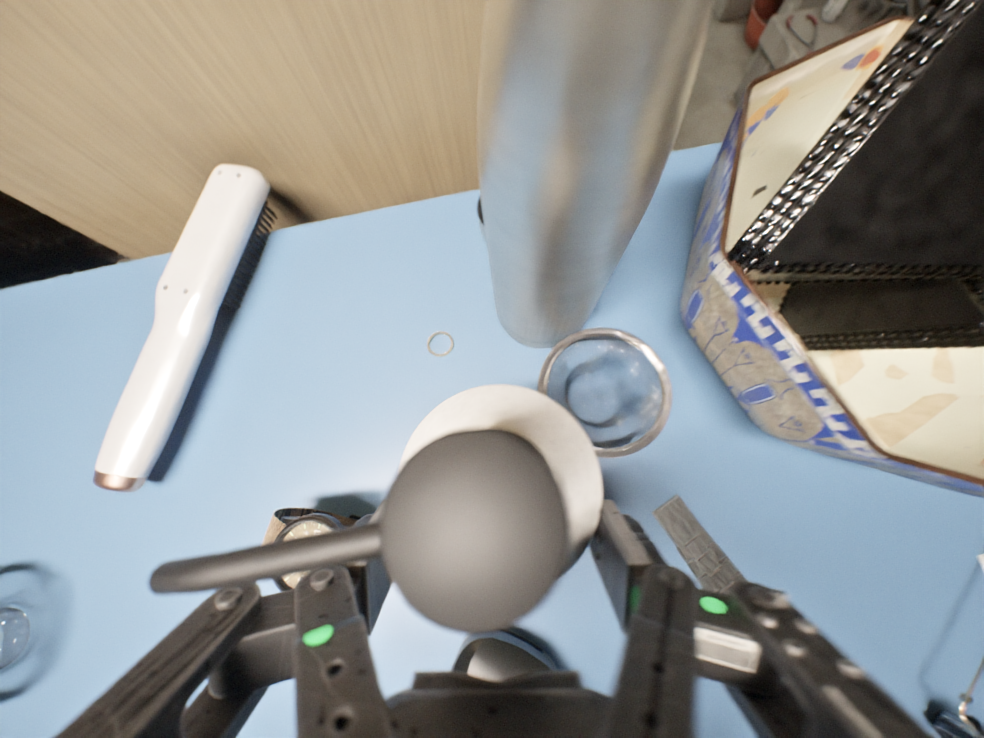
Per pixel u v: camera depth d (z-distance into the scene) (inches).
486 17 3.37
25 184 10.17
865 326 6.98
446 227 11.23
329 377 10.16
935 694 7.78
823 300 7.76
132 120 9.23
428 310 10.55
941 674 7.87
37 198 10.70
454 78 9.99
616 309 10.33
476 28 8.93
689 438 9.37
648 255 10.72
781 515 8.83
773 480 9.03
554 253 5.17
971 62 3.97
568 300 6.75
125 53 7.89
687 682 2.16
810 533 8.70
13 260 42.52
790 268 5.14
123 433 8.61
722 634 2.98
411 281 10.81
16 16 6.92
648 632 2.52
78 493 9.61
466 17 8.66
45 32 7.25
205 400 10.13
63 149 9.51
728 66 57.62
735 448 9.26
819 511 8.81
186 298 9.28
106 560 9.16
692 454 9.27
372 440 9.67
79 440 9.98
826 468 9.05
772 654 2.66
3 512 9.56
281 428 9.85
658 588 3.20
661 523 8.76
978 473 6.52
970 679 7.82
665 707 2.02
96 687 8.44
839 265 5.09
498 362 10.08
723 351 7.05
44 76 7.94
